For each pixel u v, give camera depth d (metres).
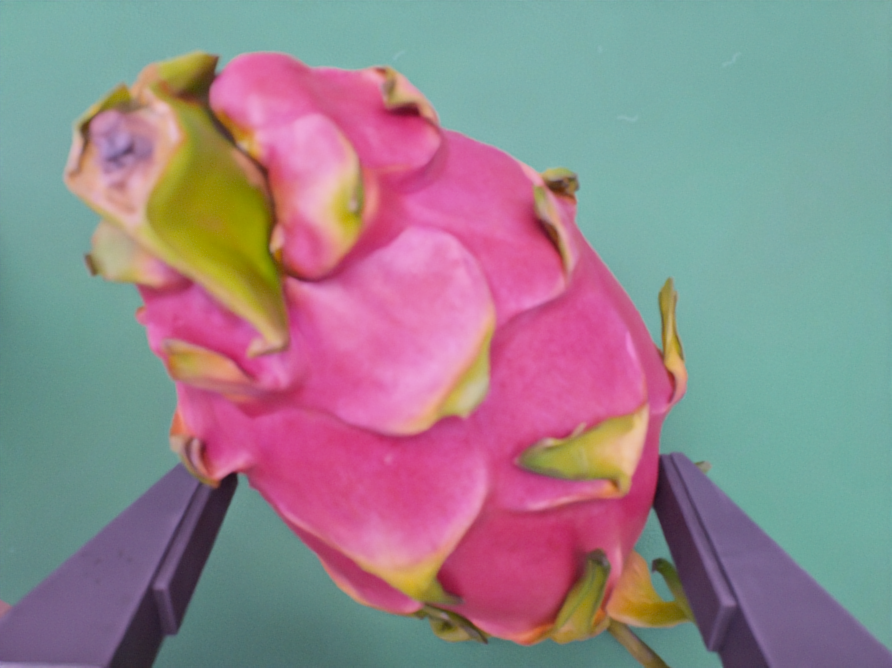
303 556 0.160
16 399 0.165
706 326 0.165
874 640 0.088
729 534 0.103
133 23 0.174
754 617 0.090
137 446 0.163
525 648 0.158
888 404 0.163
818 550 0.160
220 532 0.161
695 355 0.165
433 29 0.174
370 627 0.159
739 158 0.170
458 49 0.173
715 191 0.169
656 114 0.171
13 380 0.165
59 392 0.165
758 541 0.102
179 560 0.096
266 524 0.161
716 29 0.173
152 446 0.163
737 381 0.164
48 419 0.164
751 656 0.088
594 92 0.172
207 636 0.159
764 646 0.086
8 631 0.084
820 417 0.163
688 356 0.165
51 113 0.172
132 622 0.086
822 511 0.161
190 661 0.158
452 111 0.171
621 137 0.170
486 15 0.174
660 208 0.168
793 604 0.092
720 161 0.169
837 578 0.159
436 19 0.174
